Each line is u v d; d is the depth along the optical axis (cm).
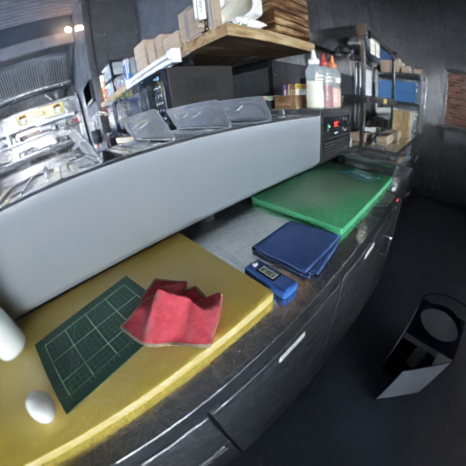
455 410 62.3
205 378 28.1
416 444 57.7
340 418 80.1
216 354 31.4
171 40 81.6
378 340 111.2
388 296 136.8
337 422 78.8
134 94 102.0
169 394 26.1
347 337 117.7
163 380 26.2
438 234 184.8
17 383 22.8
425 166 243.7
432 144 224.4
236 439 49.8
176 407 24.5
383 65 197.1
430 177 243.8
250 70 118.6
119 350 30.0
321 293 40.1
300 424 81.7
